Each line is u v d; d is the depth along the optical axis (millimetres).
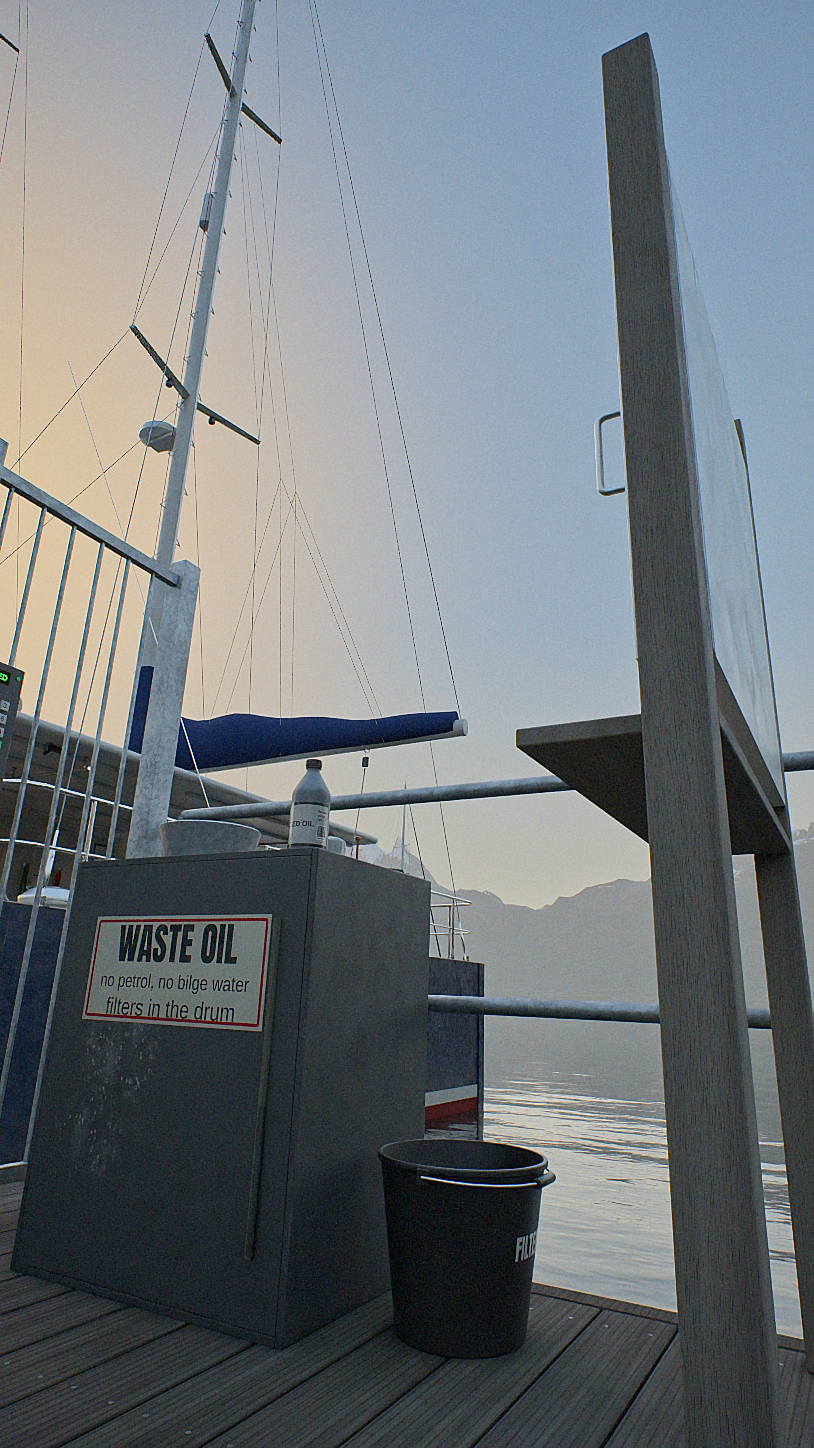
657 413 969
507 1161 1644
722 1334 669
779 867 1599
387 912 1828
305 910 1594
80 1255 1602
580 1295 1665
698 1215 702
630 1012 1757
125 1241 1561
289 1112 1476
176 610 2820
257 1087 1524
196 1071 1602
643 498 943
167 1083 1627
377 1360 1331
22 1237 1685
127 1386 1210
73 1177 1669
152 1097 1634
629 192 1097
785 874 1590
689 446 971
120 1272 1545
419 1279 1392
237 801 7956
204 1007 1639
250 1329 1387
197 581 2919
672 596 889
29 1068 4255
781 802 1585
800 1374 1342
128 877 1855
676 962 773
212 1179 1511
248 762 9222
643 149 1108
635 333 1021
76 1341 1354
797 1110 1463
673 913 788
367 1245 1600
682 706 846
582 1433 1130
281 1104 1489
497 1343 1362
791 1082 1481
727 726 947
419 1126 1831
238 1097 1538
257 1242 1429
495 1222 1394
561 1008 1831
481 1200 1395
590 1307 1599
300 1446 1070
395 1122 1746
